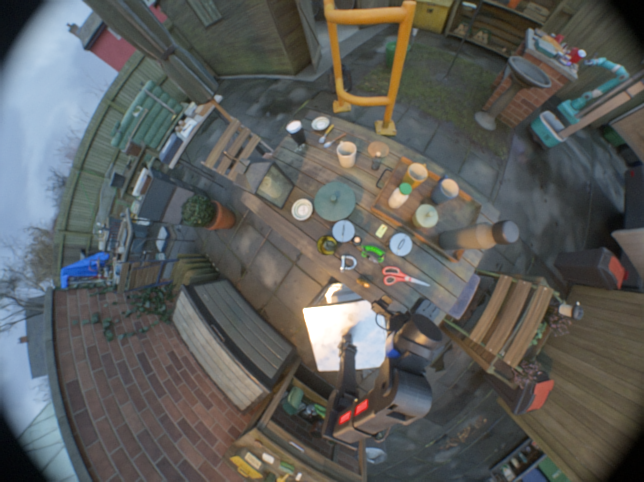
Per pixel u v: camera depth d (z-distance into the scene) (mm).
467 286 631
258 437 458
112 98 1158
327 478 355
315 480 354
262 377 784
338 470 417
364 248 555
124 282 735
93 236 1919
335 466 437
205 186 1836
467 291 621
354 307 623
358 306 620
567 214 749
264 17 895
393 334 224
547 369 490
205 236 1704
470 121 1140
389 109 1061
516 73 470
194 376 777
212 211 1242
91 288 556
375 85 1440
